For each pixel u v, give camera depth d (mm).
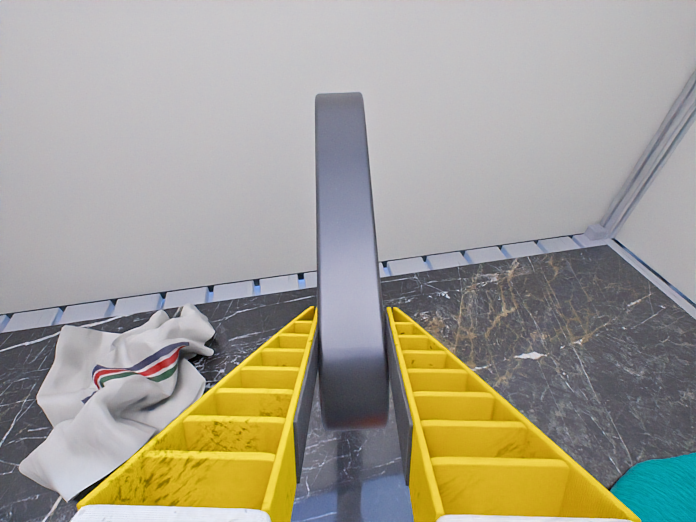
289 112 323
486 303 425
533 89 355
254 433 85
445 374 104
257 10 267
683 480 267
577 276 458
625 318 407
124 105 293
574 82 358
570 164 431
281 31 279
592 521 60
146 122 305
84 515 61
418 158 383
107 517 60
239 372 106
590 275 460
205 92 298
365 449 303
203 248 409
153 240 388
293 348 128
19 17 244
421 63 317
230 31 273
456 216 453
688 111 387
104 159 319
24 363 367
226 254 421
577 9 311
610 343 381
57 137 300
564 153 418
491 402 93
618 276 458
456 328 397
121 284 421
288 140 341
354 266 144
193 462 74
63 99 282
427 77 326
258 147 340
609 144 422
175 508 62
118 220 363
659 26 336
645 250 474
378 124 348
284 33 281
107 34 260
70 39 257
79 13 249
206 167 343
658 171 441
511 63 333
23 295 404
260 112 318
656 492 261
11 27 247
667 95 391
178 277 431
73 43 259
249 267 443
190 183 351
